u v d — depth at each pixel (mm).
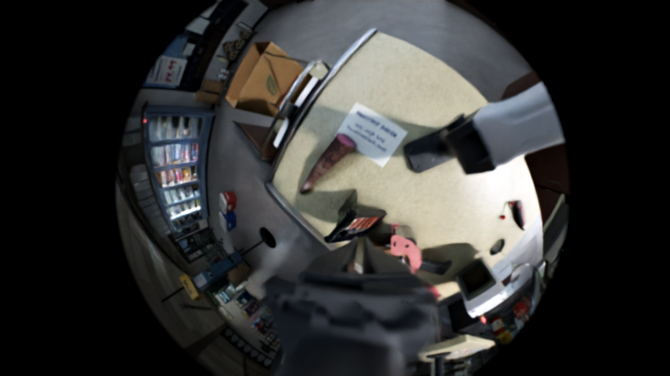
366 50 201
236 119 1637
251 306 4560
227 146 1899
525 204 127
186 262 3218
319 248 1569
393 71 203
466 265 238
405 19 481
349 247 91
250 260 2775
